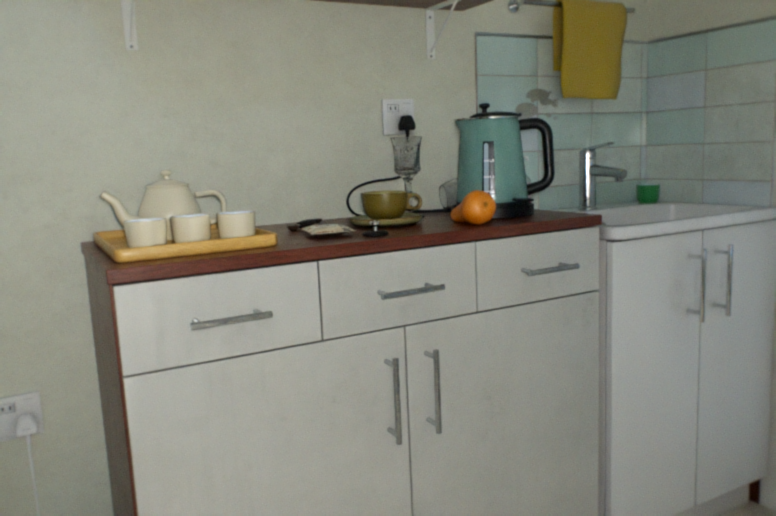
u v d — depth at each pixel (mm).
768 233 1704
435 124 1722
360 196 1644
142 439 1028
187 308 1037
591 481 1511
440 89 1717
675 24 1952
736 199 1839
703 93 1890
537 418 1411
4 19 1253
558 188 1932
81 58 1321
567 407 1449
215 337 1063
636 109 2044
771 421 1819
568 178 1946
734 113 1816
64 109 1317
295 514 1167
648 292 1517
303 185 1571
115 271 981
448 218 1486
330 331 1158
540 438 1421
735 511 1848
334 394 1176
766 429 1798
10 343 1319
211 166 1465
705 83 1883
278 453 1138
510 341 1352
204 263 1042
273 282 1099
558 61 1838
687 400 1626
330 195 1606
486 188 1436
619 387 1507
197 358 1054
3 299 1305
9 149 1281
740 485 1771
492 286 1314
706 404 1663
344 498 1210
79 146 1337
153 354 1021
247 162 1502
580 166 1870
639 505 1586
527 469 1414
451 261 1261
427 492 1296
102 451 1425
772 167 1744
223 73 1454
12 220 1296
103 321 1139
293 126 1543
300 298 1125
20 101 1280
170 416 1044
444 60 1713
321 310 1148
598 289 1453
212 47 1437
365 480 1226
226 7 1441
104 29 1334
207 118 1449
